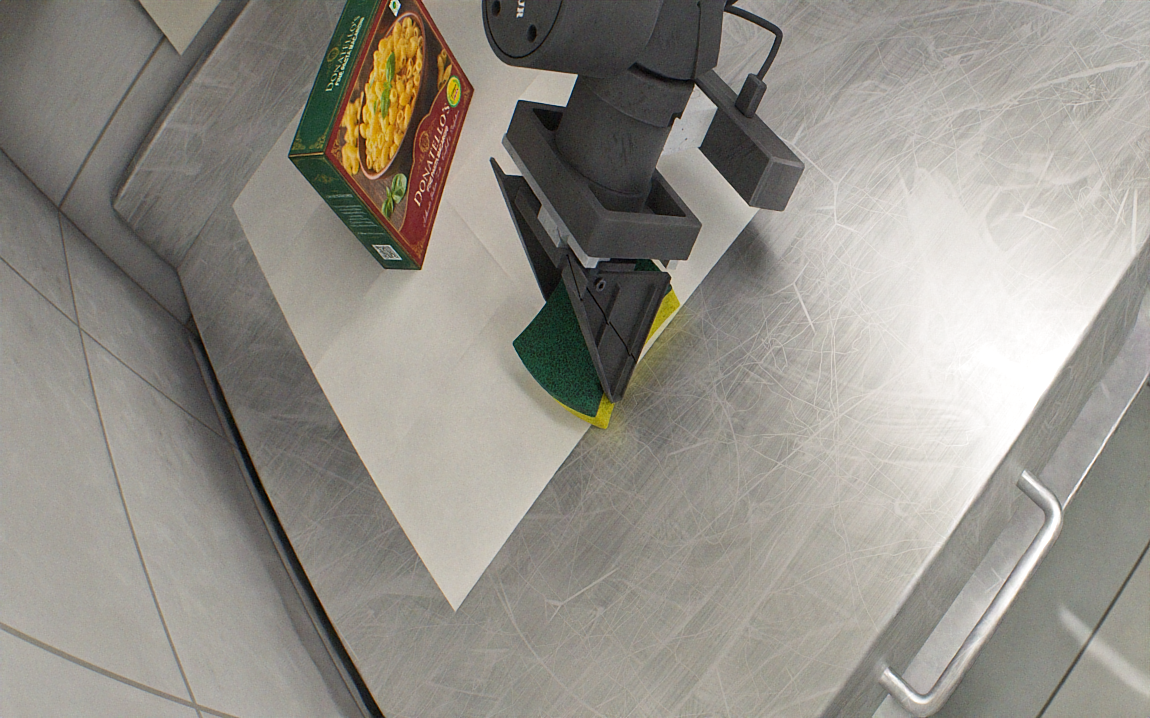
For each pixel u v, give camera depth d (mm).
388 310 582
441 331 570
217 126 614
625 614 495
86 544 332
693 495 514
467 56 652
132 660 318
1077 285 531
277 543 607
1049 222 546
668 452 524
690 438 526
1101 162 556
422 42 562
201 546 475
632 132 439
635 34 388
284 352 585
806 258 556
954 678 561
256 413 571
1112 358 680
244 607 483
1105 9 596
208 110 599
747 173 480
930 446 509
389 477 539
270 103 656
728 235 567
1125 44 584
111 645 306
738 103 498
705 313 551
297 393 571
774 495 509
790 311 545
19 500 283
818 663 476
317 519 536
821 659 476
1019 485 601
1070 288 530
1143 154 555
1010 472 562
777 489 510
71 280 475
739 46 618
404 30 538
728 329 546
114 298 548
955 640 1117
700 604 493
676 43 425
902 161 571
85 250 530
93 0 461
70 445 366
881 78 594
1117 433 1386
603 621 495
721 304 552
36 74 435
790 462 514
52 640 257
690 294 556
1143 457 1369
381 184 533
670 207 486
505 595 506
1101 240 538
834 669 474
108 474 398
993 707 1273
